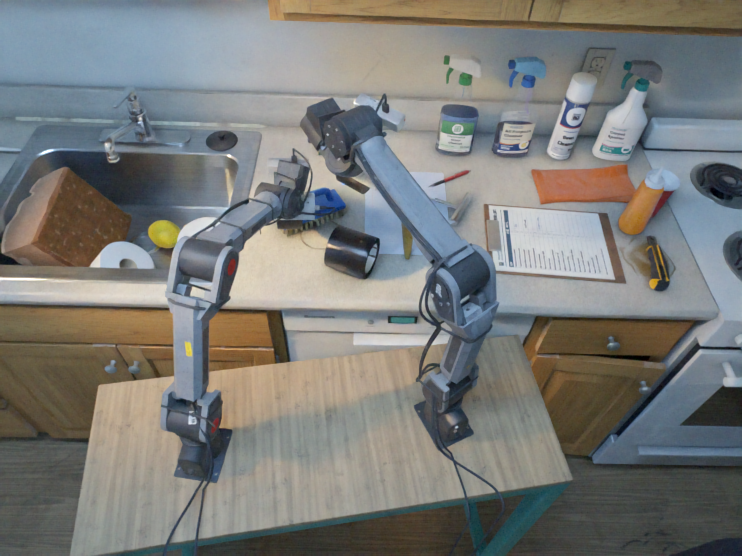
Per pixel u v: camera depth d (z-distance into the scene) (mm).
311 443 1049
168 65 1483
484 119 1587
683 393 1467
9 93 1529
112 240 1465
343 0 1027
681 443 1723
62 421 1748
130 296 1209
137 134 1513
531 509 1152
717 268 1319
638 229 1355
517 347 1201
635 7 1034
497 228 1363
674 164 1562
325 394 1115
